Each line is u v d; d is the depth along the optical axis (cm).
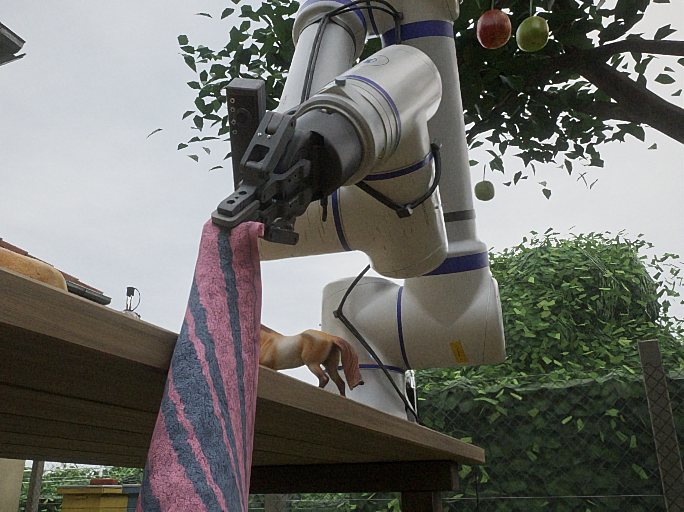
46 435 80.3
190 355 42.6
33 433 78.1
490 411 386.0
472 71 242.1
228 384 43.9
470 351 109.9
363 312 114.7
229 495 39.5
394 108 62.9
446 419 390.5
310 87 88.3
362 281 117.2
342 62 98.6
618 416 352.7
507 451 372.7
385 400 108.8
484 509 362.9
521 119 293.8
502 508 362.8
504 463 372.9
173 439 39.3
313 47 94.0
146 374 43.3
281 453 111.2
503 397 350.6
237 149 60.2
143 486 38.8
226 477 39.9
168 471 38.2
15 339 34.0
